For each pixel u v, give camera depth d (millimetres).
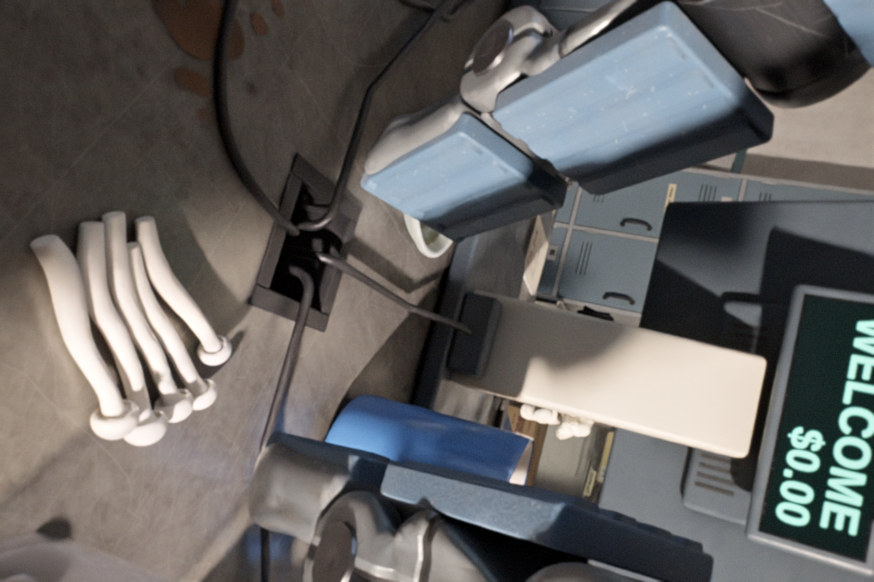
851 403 446
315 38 296
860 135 2749
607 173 88
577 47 75
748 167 2853
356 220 365
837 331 460
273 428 314
